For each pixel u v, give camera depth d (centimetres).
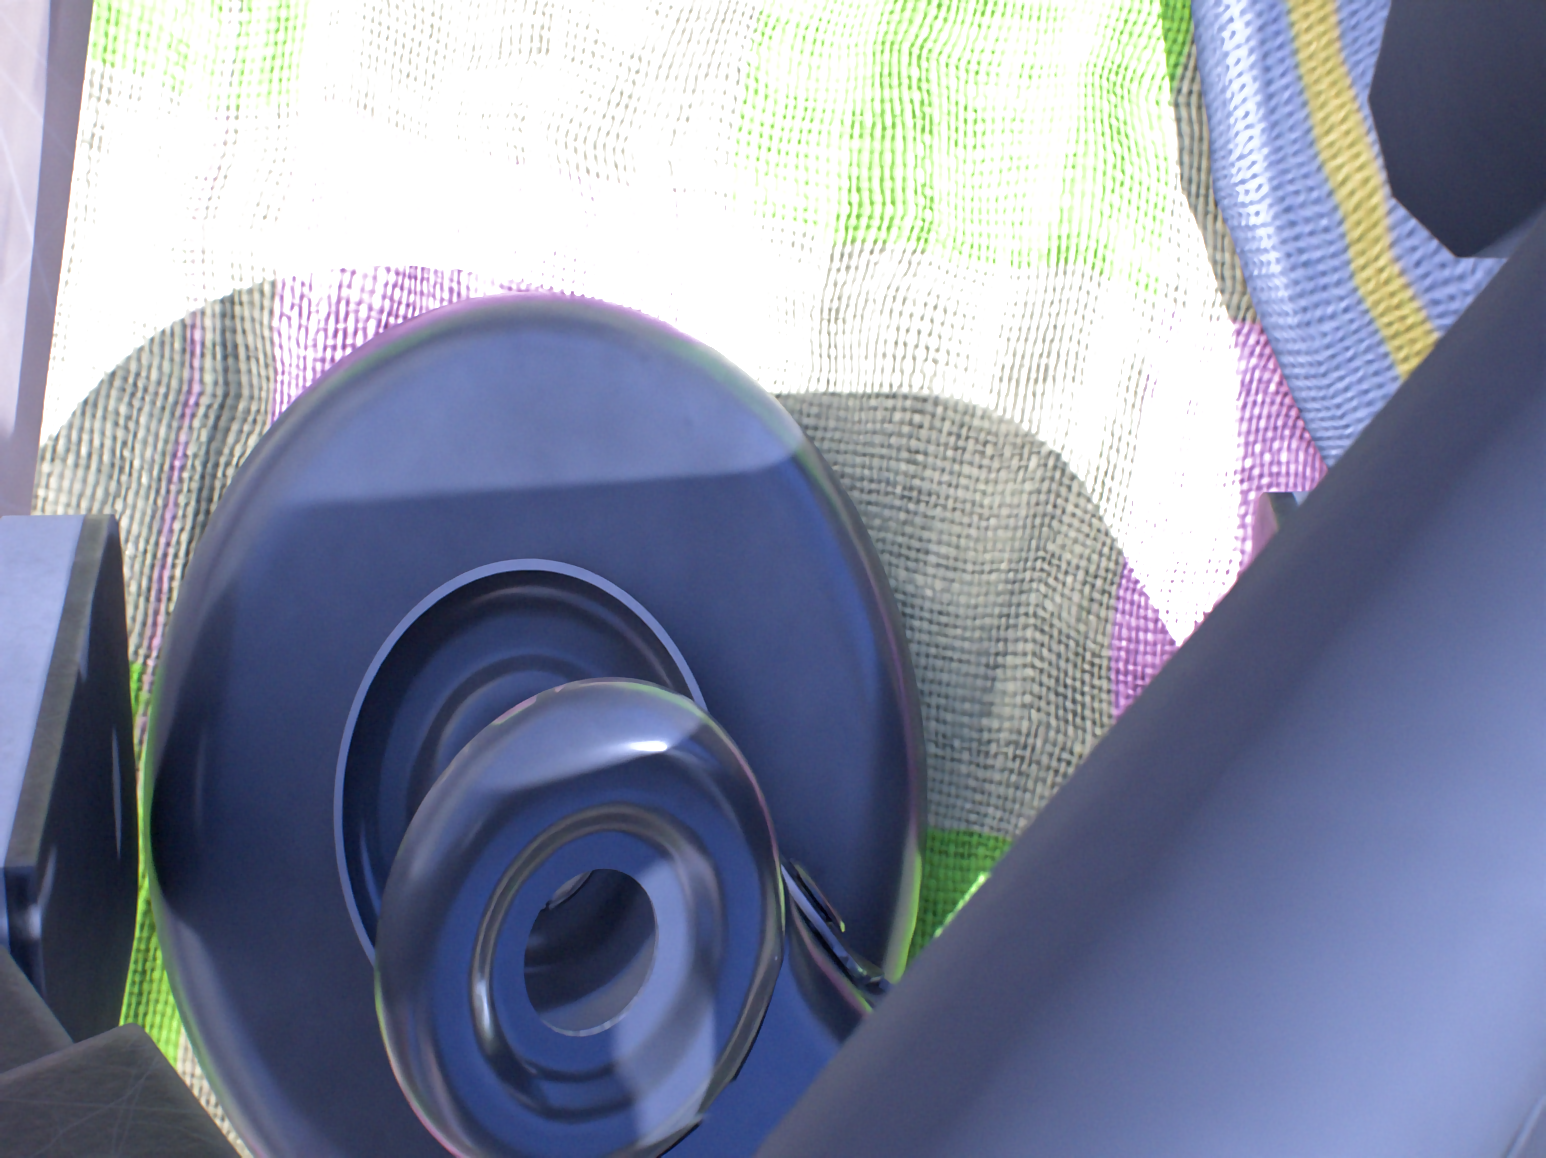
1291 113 23.5
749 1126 21.3
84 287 23.7
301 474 22.9
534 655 22.8
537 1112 20.6
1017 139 23.7
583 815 20.1
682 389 23.0
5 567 21.6
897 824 23.1
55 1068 16.6
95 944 21.3
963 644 23.8
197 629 23.0
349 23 23.7
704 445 22.9
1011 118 23.7
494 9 23.7
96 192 23.7
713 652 22.9
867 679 23.0
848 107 23.7
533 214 23.7
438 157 23.7
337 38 23.7
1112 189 23.8
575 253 23.8
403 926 20.0
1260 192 23.6
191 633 23.0
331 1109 23.0
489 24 23.7
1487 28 6.5
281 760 22.9
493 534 22.9
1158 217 23.8
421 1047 20.2
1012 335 23.8
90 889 21.1
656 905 20.6
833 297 23.8
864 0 23.7
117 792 22.3
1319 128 23.5
